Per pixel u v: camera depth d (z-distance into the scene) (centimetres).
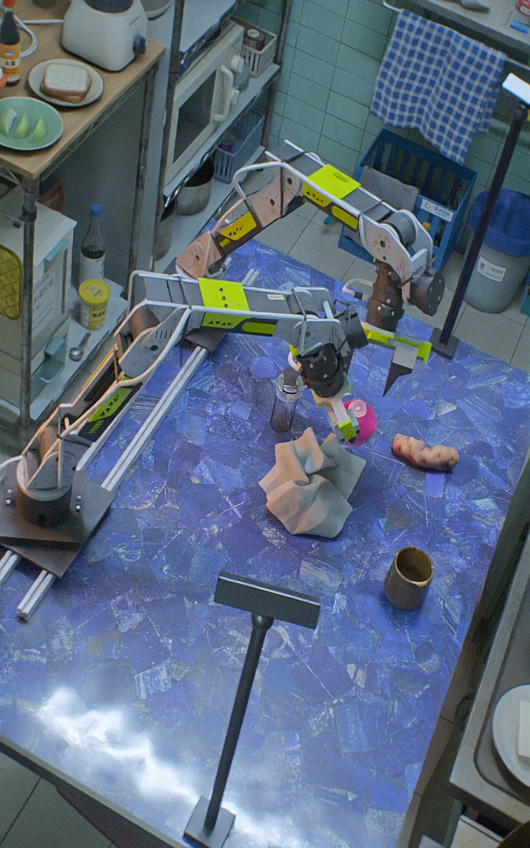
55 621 181.4
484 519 212.4
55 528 187.8
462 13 320.0
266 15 378.4
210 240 214.0
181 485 204.1
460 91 331.7
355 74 375.9
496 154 369.6
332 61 377.0
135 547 193.5
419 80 336.6
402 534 206.3
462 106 333.8
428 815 223.5
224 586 127.5
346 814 169.6
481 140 369.0
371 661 187.7
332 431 219.6
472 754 176.2
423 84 337.5
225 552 196.4
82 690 174.5
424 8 342.7
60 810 242.5
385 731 179.8
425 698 185.0
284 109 395.4
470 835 170.7
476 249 223.9
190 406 216.9
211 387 221.2
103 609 184.5
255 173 403.0
